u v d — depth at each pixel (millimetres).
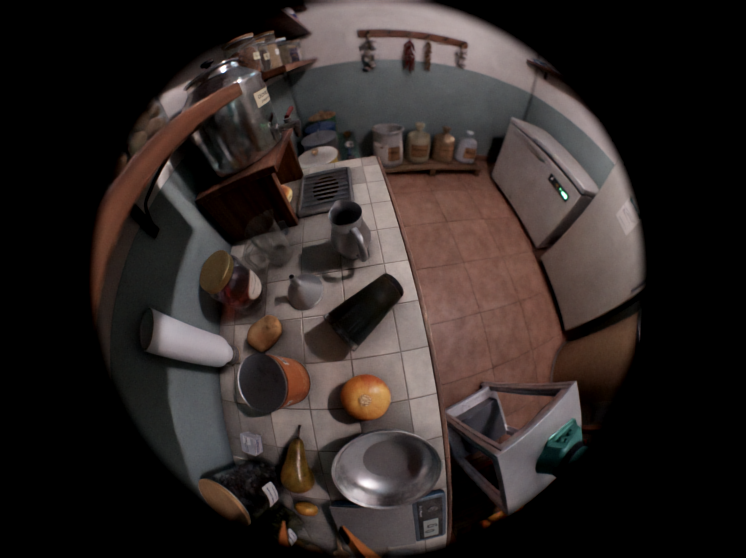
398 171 1785
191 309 329
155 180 140
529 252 1411
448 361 1133
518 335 1135
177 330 210
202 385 295
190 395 245
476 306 1267
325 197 565
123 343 114
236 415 322
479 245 1473
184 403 217
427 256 1462
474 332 1193
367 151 1896
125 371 98
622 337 330
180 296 298
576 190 726
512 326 1171
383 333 396
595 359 525
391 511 186
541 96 823
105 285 90
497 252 1434
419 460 262
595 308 678
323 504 220
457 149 1705
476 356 1122
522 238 1478
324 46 761
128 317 141
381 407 286
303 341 399
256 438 283
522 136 1069
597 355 519
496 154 1911
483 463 690
